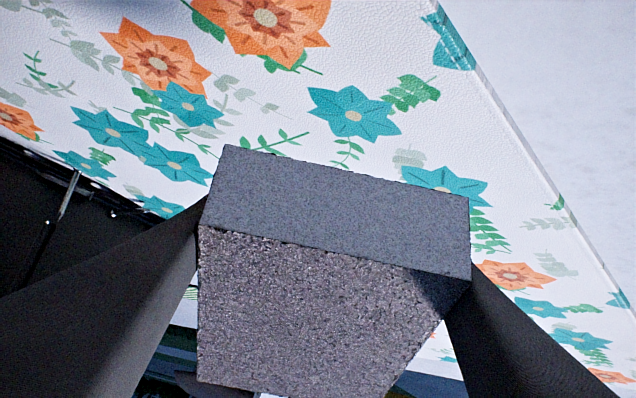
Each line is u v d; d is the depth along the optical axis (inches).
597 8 5.98
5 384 2.88
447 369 26.66
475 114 7.99
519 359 4.28
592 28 6.24
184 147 11.81
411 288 5.54
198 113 10.29
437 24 6.63
